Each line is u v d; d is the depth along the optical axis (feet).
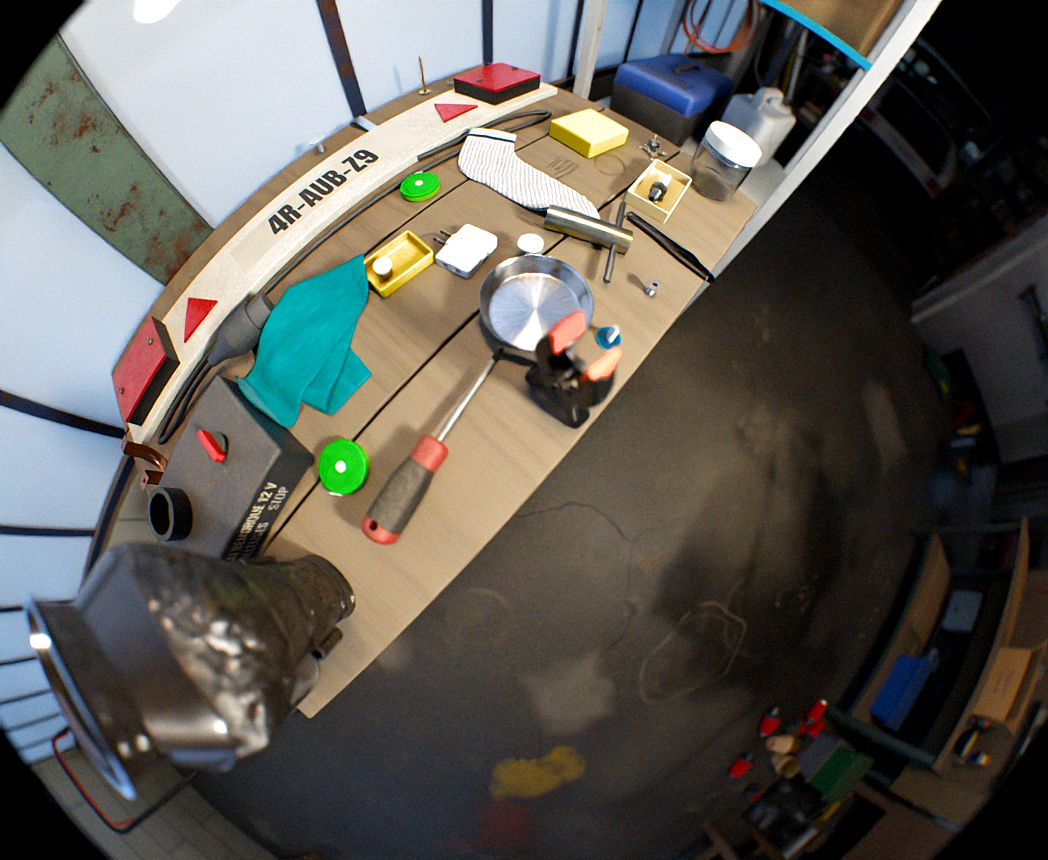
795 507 3.614
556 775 2.769
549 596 3.315
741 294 4.226
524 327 1.037
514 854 2.290
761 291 4.275
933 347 4.367
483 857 2.242
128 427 0.912
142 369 0.824
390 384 1.009
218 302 1.000
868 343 4.309
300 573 0.691
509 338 1.027
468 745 2.848
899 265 5.116
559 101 1.389
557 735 2.928
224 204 1.209
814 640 3.202
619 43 2.196
